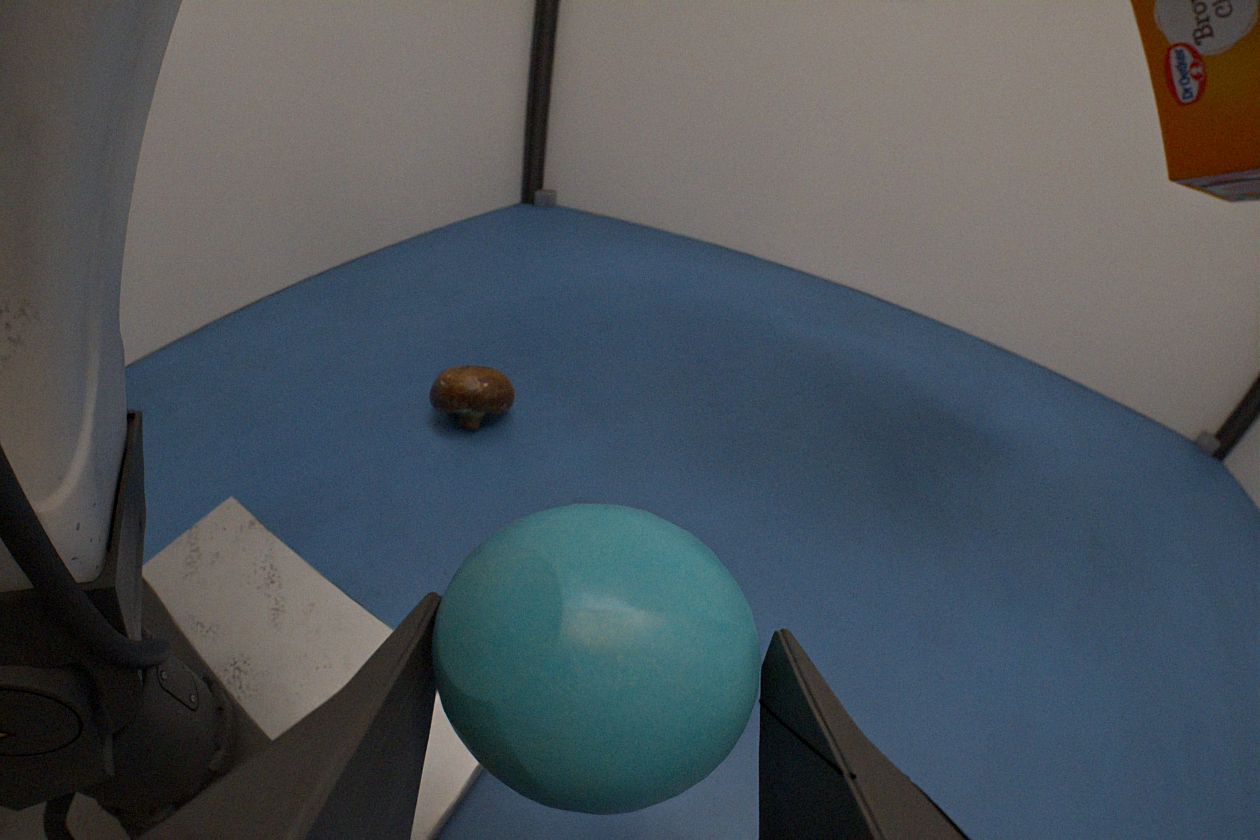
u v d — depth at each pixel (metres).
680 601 0.069
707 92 0.643
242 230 0.403
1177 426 0.542
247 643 0.179
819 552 0.290
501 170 0.756
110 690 0.073
